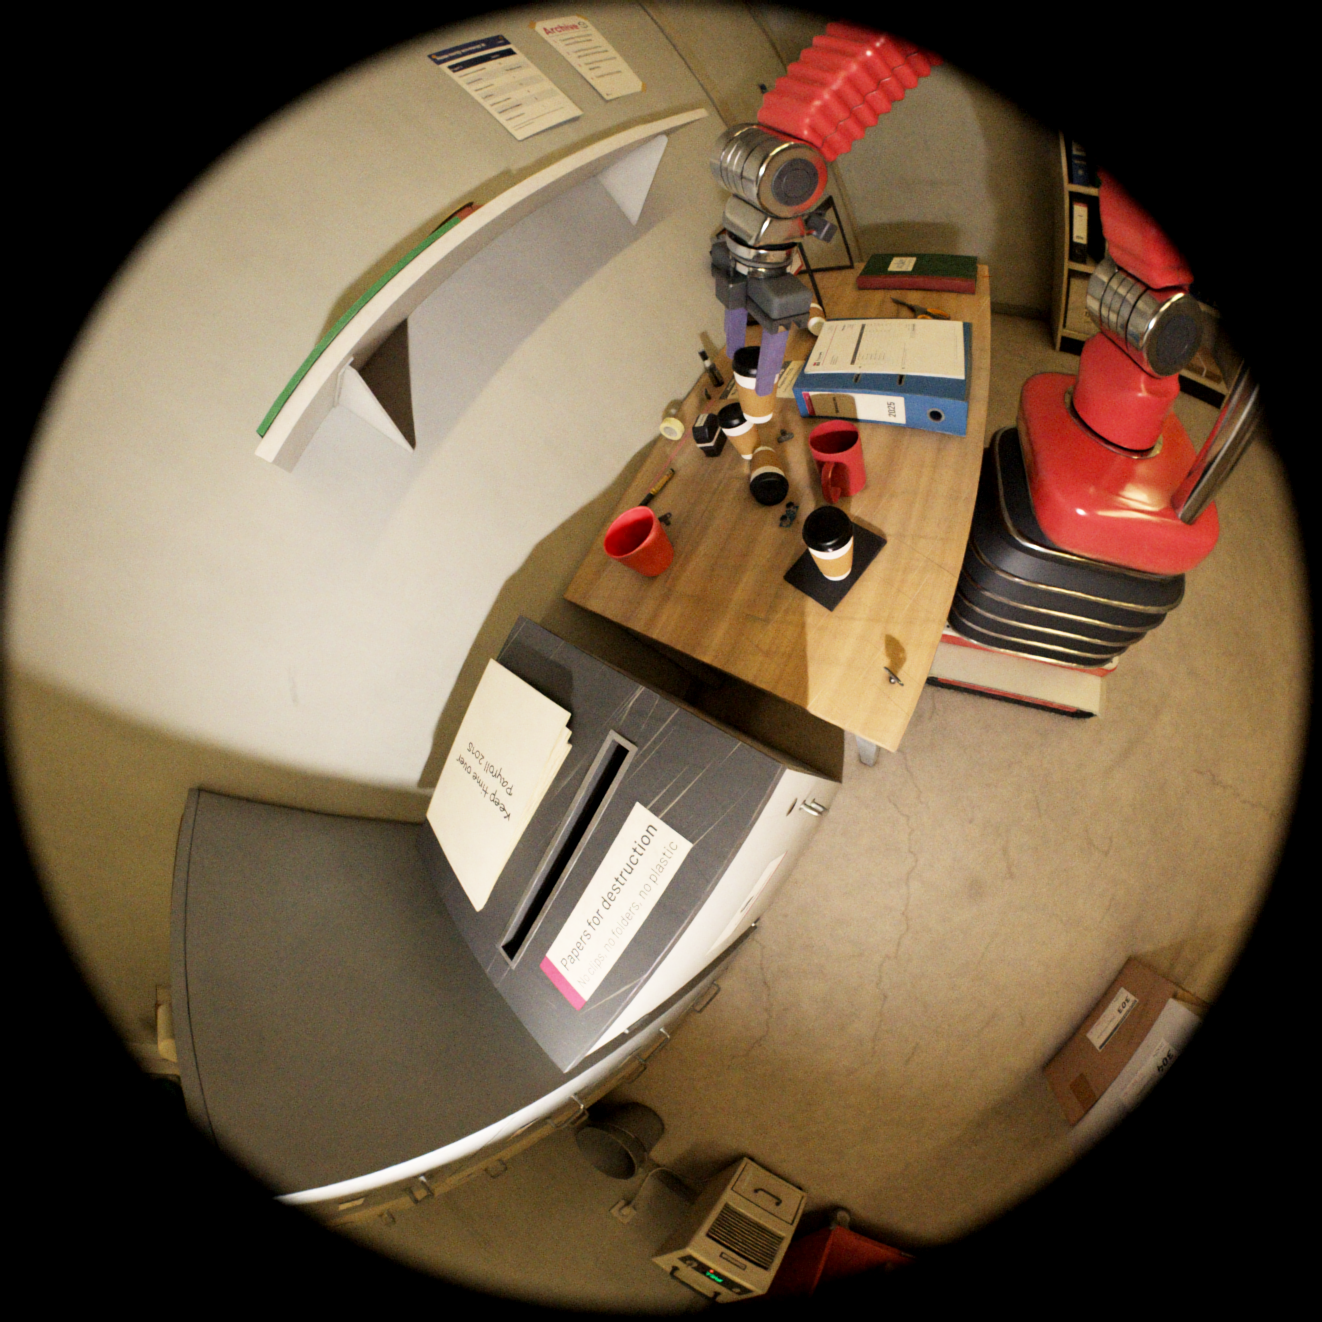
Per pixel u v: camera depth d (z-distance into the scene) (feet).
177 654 0.986
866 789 3.328
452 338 1.501
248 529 1.148
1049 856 2.091
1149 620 1.152
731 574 2.014
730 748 1.137
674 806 1.165
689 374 2.795
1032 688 2.342
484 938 1.376
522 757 1.514
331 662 1.692
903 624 1.458
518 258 1.473
